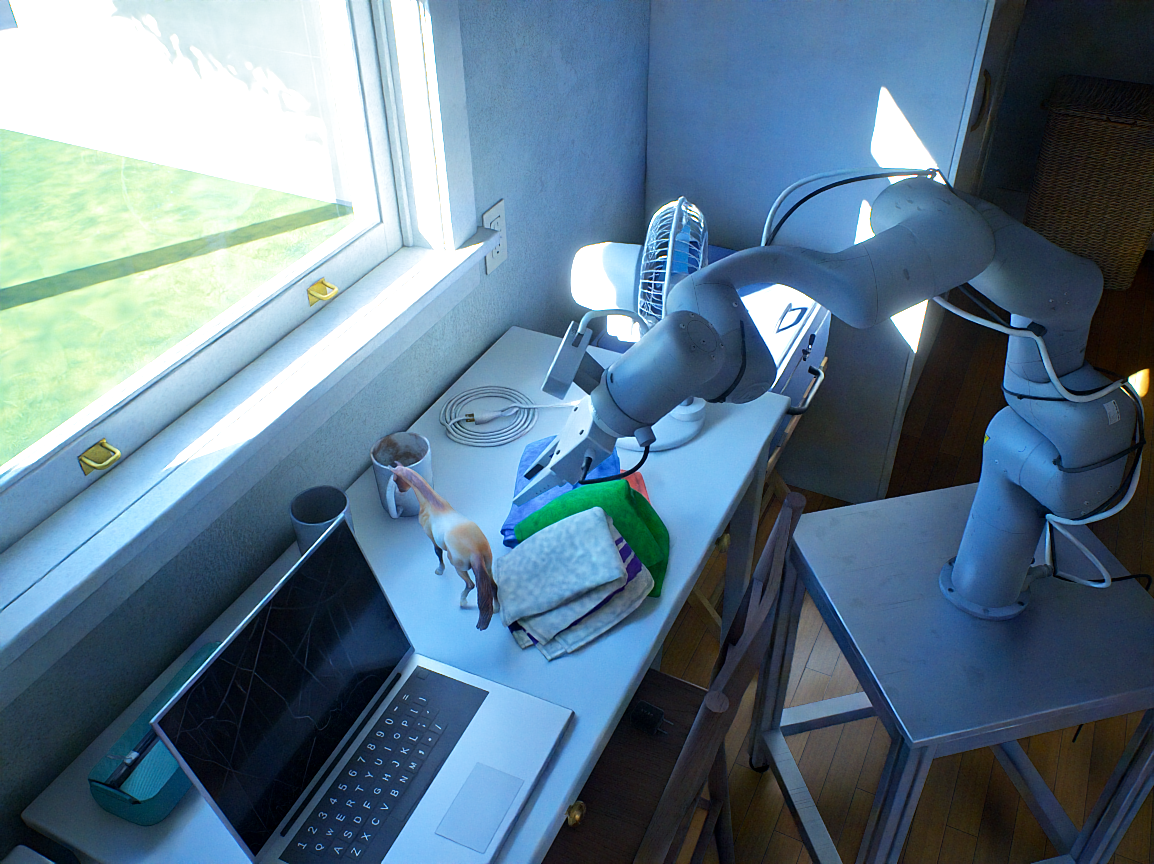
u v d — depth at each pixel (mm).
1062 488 1215
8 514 1095
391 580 1369
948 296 3379
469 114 1580
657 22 2100
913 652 1394
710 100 2145
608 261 1458
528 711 1187
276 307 1399
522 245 1861
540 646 1268
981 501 1369
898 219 1070
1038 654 1389
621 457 1566
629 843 1389
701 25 2063
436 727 1170
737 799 1939
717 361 966
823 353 2232
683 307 1030
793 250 1030
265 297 1382
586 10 1841
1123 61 3327
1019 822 1894
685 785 1111
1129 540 2471
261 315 1376
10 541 1106
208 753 987
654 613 1317
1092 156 3178
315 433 1440
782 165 2156
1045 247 1071
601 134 2043
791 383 1986
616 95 2058
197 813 1101
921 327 2227
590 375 1026
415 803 1095
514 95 1690
